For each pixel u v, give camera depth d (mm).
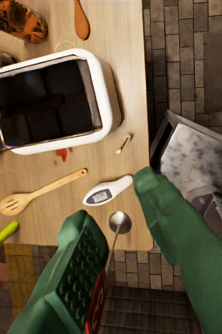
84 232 81
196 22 1030
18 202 417
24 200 408
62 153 397
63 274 60
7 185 424
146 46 1078
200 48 1043
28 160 410
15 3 283
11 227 413
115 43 357
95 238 85
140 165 379
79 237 77
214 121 1078
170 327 1039
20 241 438
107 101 286
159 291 1234
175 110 1100
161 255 1217
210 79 1057
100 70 282
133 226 397
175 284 1230
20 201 415
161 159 559
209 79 1058
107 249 90
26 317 53
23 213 428
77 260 69
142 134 371
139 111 367
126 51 356
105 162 388
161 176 91
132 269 1256
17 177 419
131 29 351
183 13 1033
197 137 539
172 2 1033
